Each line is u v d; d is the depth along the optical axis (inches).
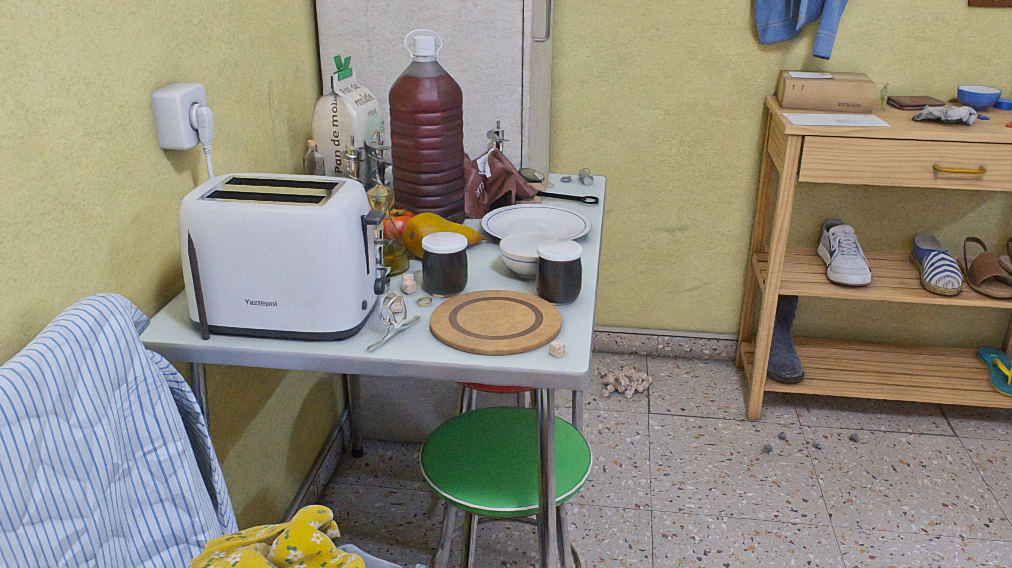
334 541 72.68
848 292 83.37
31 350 32.47
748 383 91.65
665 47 87.88
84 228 41.38
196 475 41.03
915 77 86.17
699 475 81.46
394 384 83.00
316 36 71.08
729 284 97.79
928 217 91.87
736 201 93.68
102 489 35.51
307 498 74.43
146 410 38.02
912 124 77.62
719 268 97.14
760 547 72.60
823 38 80.54
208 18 52.45
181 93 46.75
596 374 98.23
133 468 38.20
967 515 76.65
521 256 49.85
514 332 44.51
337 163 66.36
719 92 89.09
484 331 44.58
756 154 91.29
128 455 37.83
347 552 39.09
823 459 84.00
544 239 53.10
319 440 78.06
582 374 41.67
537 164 79.99
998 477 81.72
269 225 41.66
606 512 76.47
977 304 82.02
